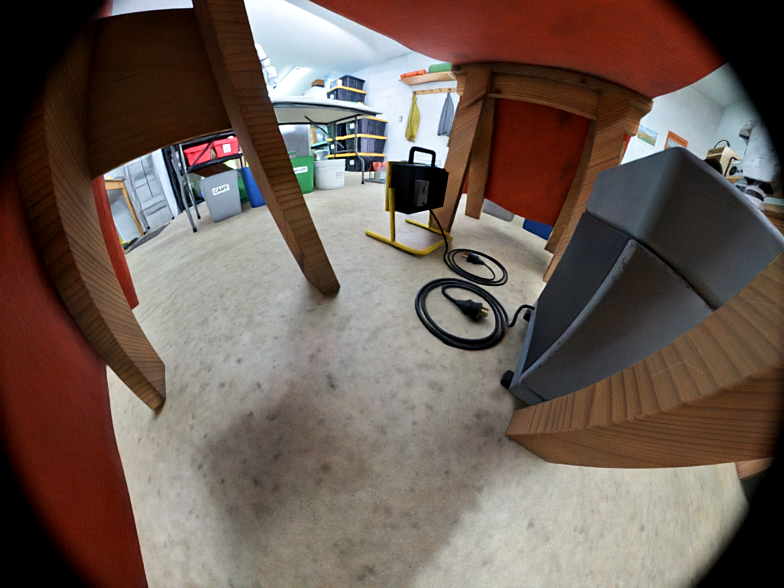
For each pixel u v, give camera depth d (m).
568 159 0.406
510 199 0.693
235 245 0.557
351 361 0.266
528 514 0.102
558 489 0.114
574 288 0.155
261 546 0.071
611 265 0.087
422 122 2.344
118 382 0.125
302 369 0.247
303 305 0.345
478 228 0.780
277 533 0.088
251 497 0.110
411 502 0.133
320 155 3.591
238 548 0.059
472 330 0.322
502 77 0.313
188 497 0.077
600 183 0.133
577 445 0.084
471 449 0.176
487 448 0.175
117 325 0.087
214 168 1.888
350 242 0.559
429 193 0.476
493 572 0.059
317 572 0.064
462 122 0.460
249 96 0.097
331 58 1.626
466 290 0.410
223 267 0.442
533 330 0.253
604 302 0.093
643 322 0.067
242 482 0.120
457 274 0.458
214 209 0.779
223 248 0.543
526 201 0.641
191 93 0.069
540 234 0.866
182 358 0.216
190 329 0.265
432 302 0.372
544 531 0.079
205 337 0.259
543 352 0.169
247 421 0.177
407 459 0.171
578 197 0.329
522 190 0.625
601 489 0.087
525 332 0.322
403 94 2.163
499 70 0.291
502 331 0.313
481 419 0.205
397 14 0.118
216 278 0.400
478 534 0.098
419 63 1.619
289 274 0.420
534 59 0.166
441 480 0.151
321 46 1.234
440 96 1.874
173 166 1.169
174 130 0.084
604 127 0.182
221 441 0.147
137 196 0.832
